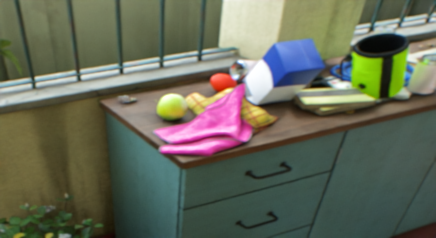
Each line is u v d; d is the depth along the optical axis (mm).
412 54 1596
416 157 1510
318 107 1260
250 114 1209
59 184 1560
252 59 1505
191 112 1301
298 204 1430
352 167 1407
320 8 1366
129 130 1317
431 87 1341
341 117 1263
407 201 1693
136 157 1350
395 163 1486
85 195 1639
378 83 1287
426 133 1437
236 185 1252
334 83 1442
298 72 1157
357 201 1555
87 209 1689
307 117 1266
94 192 1646
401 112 1289
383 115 1270
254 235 1453
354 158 1379
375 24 1725
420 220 1844
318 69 1165
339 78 1457
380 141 1372
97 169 1580
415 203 1728
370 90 1313
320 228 1582
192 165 1112
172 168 1186
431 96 1359
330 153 1317
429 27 1764
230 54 1567
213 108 1248
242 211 1343
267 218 1417
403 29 1749
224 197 1267
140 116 1287
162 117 1245
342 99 1267
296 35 1399
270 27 1386
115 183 1586
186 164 1102
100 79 1413
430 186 1683
